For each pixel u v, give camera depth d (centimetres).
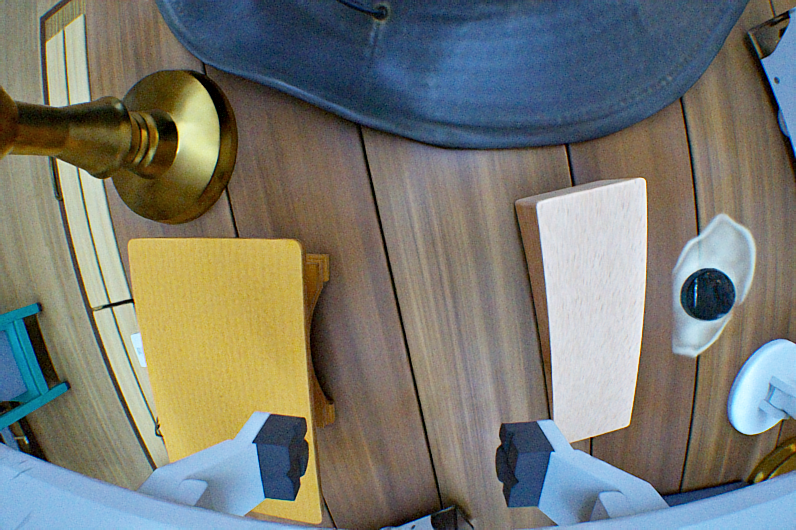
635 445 18.6
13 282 112.8
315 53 16.0
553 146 16.0
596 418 17.5
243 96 17.1
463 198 17.0
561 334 15.1
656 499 5.5
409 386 19.2
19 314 101.3
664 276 16.5
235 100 17.2
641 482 6.1
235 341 12.7
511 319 17.9
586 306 14.5
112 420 118.3
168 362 13.3
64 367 116.8
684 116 14.8
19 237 107.7
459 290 17.9
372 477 20.8
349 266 18.3
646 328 17.1
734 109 14.2
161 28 16.7
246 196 18.2
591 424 17.7
